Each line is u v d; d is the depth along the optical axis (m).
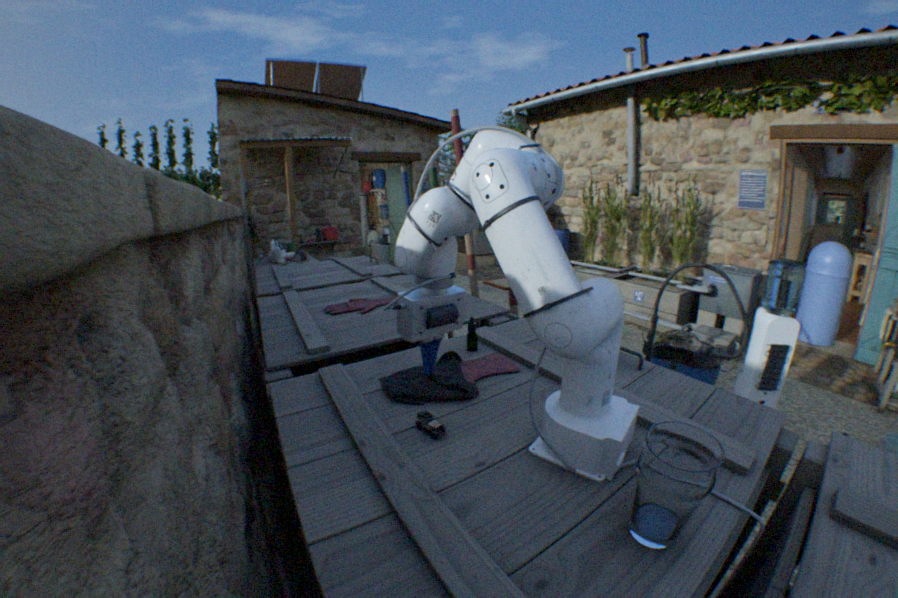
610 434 0.433
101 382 0.170
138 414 0.195
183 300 0.462
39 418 0.102
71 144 0.107
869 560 0.209
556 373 0.727
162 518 0.186
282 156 4.524
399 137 5.407
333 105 4.612
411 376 0.742
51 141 0.090
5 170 0.064
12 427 0.086
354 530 0.373
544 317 0.367
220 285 0.970
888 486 0.284
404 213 6.231
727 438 0.455
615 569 0.301
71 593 0.092
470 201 0.532
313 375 0.776
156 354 0.257
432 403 0.665
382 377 0.738
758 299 2.962
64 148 0.100
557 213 5.261
